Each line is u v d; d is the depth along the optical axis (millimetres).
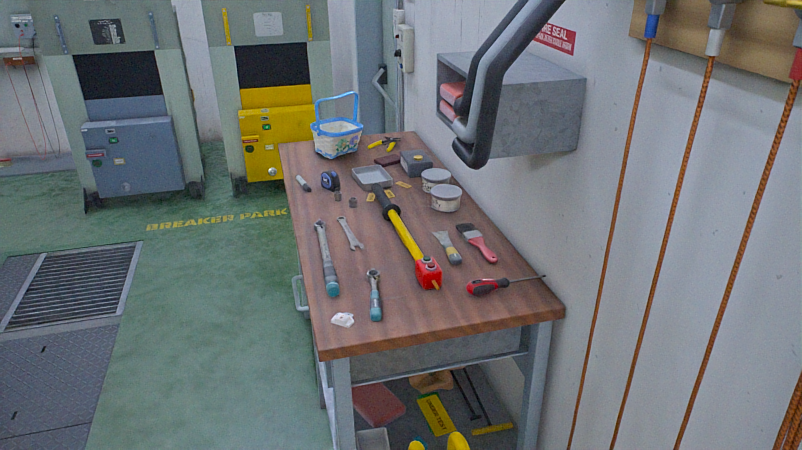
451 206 1815
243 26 3609
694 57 881
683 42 875
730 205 849
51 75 3460
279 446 2103
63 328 2733
